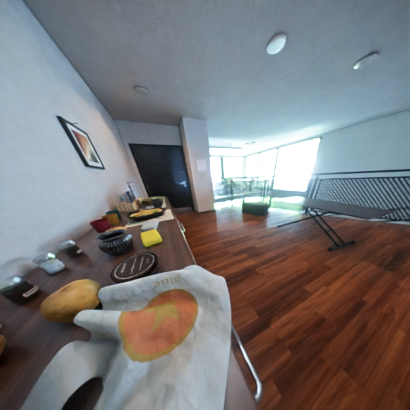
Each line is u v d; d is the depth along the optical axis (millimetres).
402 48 1080
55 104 671
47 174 490
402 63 1241
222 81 1328
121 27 809
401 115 2506
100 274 308
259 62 1128
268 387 504
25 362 161
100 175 937
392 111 2474
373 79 1444
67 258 385
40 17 737
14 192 363
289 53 1060
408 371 522
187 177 2835
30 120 489
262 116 2206
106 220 751
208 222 2361
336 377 518
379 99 1888
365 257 1192
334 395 477
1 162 354
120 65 1072
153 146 2326
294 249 1382
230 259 1285
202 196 2788
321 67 1227
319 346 612
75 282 227
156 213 719
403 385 489
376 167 2974
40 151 491
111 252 361
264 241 1583
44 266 304
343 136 3326
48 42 792
